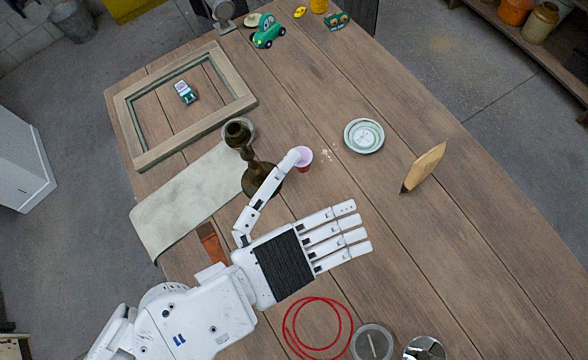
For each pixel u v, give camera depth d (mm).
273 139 755
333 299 596
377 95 784
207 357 262
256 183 682
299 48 873
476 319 558
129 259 1459
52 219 1583
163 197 714
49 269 1463
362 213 665
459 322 560
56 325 1340
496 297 570
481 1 1830
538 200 1411
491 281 584
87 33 2143
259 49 884
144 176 745
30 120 1921
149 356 238
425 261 614
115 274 1432
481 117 1624
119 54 2081
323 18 873
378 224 652
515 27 1731
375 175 697
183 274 640
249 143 746
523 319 547
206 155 750
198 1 1618
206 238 661
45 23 2103
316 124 763
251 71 851
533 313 549
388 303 587
